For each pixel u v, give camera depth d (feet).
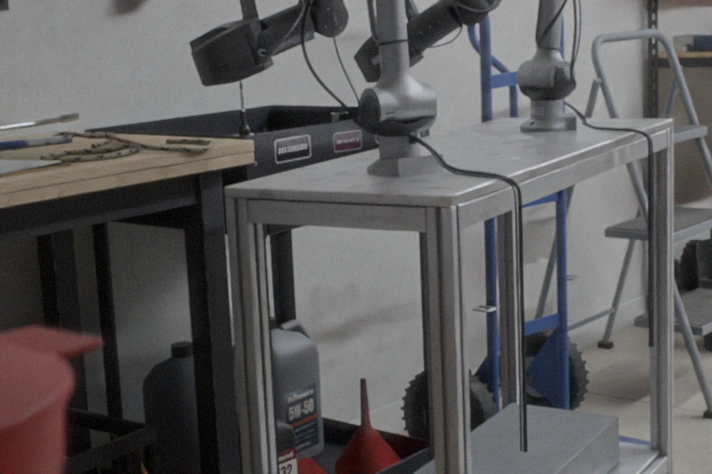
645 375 12.464
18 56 7.894
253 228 6.516
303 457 9.211
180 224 7.915
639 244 14.389
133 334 8.786
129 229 8.683
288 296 9.690
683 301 12.014
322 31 7.103
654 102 14.048
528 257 12.615
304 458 8.852
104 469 7.340
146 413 8.560
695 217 11.861
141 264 8.790
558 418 8.801
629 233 11.432
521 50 12.217
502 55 11.975
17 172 5.995
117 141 7.157
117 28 8.466
